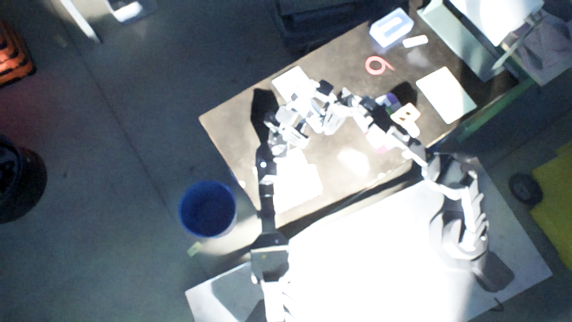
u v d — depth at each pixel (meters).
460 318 1.228
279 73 1.560
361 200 2.201
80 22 2.300
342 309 1.233
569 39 1.635
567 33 1.645
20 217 2.138
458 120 1.499
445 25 1.645
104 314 1.979
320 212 1.369
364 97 1.023
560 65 1.590
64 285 2.024
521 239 1.316
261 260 0.915
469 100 1.529
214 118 1.488
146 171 2.242
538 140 2.342
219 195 2.118
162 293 2.017
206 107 2.388
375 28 1.581
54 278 2.035
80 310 1.984
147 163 2.259
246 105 1.509
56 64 2.478
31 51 2.509
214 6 2.651
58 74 2.453
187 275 2.049
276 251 0.934
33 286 2.021
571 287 2.055
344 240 1.307
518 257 1.295
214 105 2.394
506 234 1.321
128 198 2.187
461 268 1.272
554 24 1.654
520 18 1.271
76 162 2.255
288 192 1.391
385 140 1.435
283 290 1.250
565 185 1.879
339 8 2.211
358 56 1.592
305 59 1.584
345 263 1.281
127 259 2.073
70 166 2.247
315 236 1.310
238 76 2.466
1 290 2.012
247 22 2.609
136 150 2.286
